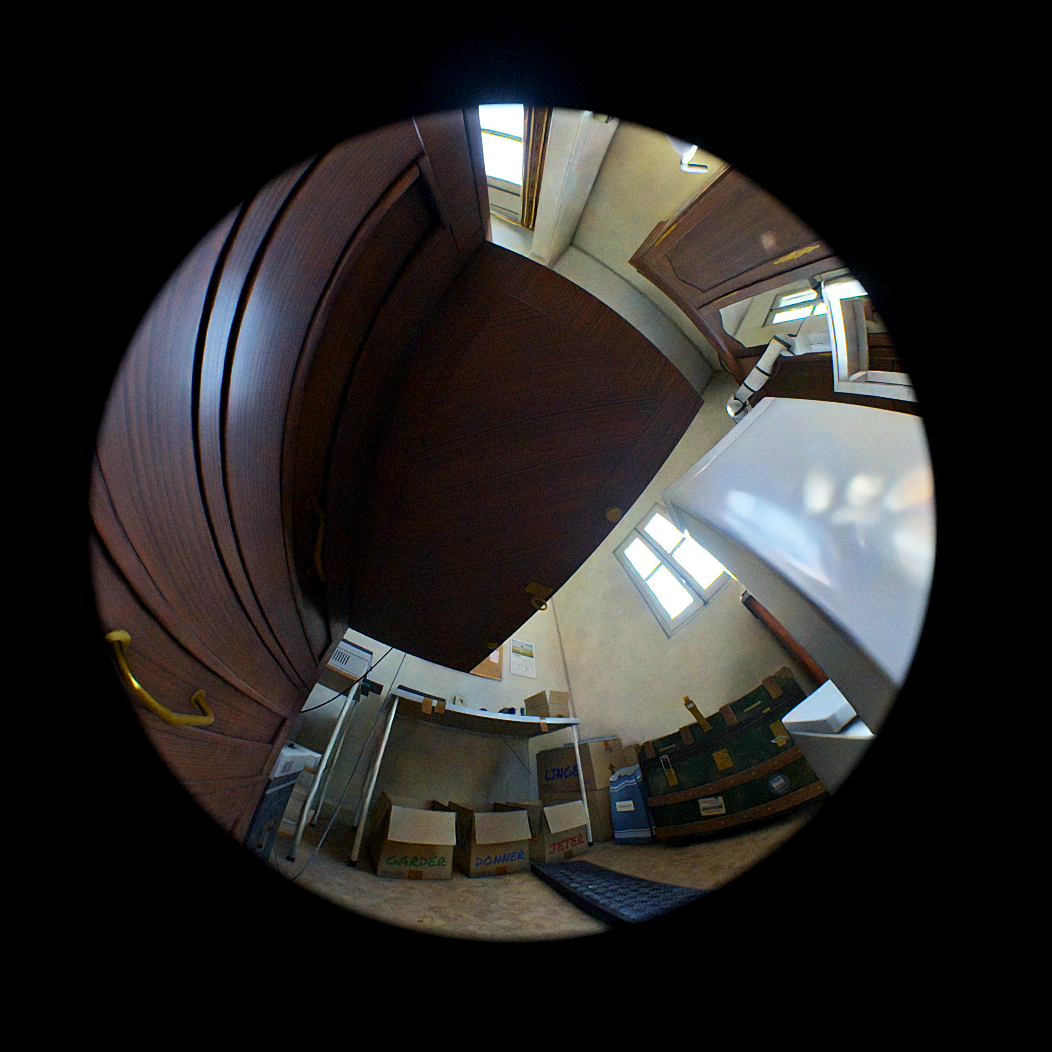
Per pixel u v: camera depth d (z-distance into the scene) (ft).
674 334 4.997
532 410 0.812
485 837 1.024
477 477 0.946
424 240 0.296
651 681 3.901
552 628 8.290
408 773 2.318
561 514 1.037
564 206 1.613
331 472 0.644
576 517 1.060
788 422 0.482
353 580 1.277
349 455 0.718
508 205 2.631
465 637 1.527
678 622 4.213
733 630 2.856
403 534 1.083
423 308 0.553
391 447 0.879
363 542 1.124
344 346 0.398
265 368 0.217
